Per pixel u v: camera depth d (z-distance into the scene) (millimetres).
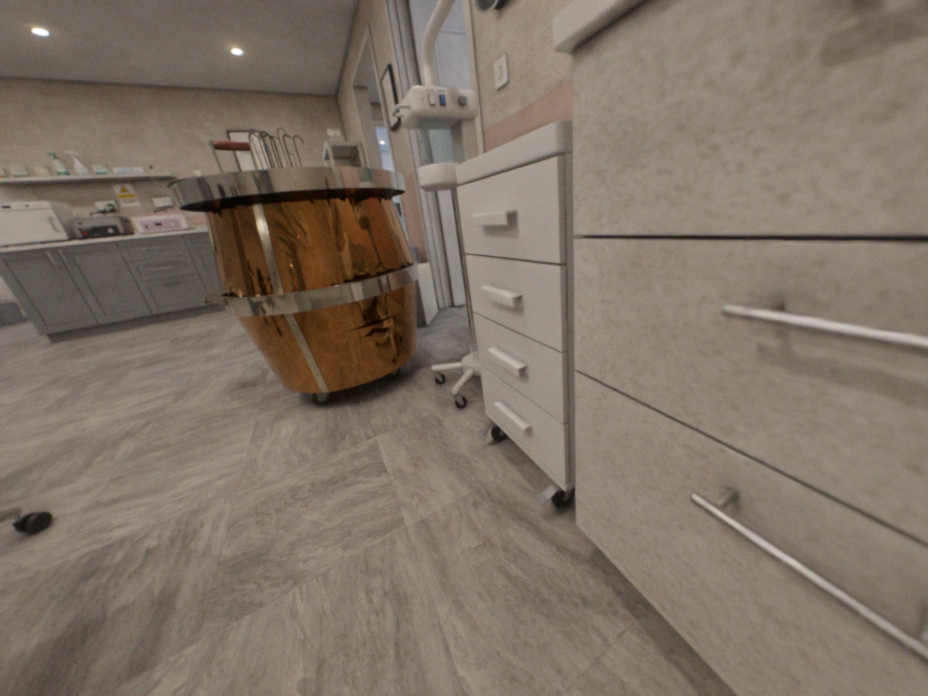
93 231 2956
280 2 2281
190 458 1127
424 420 1187
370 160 3360
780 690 344
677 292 327
